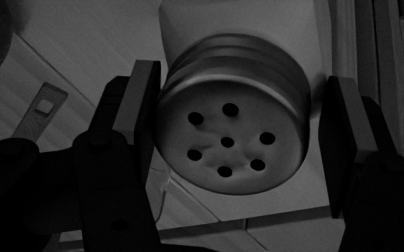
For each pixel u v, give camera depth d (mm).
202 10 148
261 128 129
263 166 151
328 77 166
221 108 128
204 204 454
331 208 137
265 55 130
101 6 292
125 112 129
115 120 127
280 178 138
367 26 566
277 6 142
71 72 342
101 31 308
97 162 112
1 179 106
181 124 133
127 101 133
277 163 135
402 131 470
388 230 93
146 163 140
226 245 514
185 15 150
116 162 112
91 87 351
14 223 116
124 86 147
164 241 531
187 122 132
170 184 436
